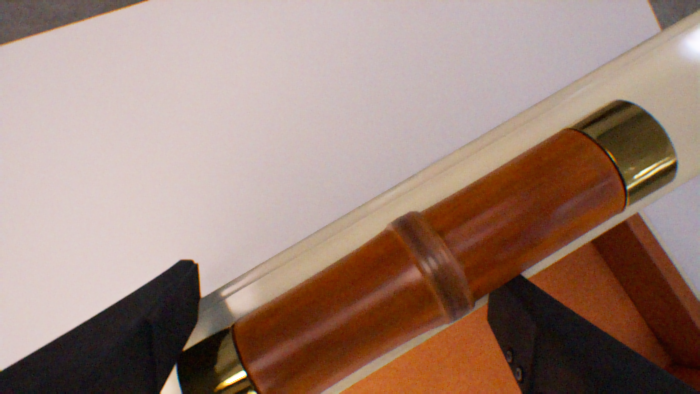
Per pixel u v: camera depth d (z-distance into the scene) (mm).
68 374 78
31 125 332
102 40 340
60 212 323
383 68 334
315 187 323
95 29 342
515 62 334
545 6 339
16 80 337
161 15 343
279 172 325
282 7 342
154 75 336
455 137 326
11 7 1263
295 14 341
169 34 340
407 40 337
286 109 331
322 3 342
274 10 342
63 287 315
